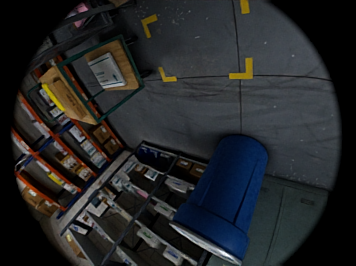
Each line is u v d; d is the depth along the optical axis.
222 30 0.868
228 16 0.791
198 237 0.822
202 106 1.416
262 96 1.031
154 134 2.369
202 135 1.726
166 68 1.326
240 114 1.247
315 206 1.168
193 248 1.666
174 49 1.147
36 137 2.462
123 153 3.459
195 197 1.080
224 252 0.771
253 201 1.029
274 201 1.358
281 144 1.215
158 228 1.969
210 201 1.008
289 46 0.724
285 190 1.391
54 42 2.006
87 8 0.916
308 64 0.723
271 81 0.924
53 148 2.755
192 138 1.877
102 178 2.988
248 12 0.718
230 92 1.155
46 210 2.284
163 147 2.529
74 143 3.098
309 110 0.896
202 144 1.851
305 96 0.855
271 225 1.214
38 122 2.046
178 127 1.874
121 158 3.342
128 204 2.394
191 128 1.745
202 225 0.873
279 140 1.200
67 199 2.863
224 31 0.866
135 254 1.640
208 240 0.822
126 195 2.542
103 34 1.413
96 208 2.505
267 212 1.308
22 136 2.200
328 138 0.923
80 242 1.683
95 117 1.050
